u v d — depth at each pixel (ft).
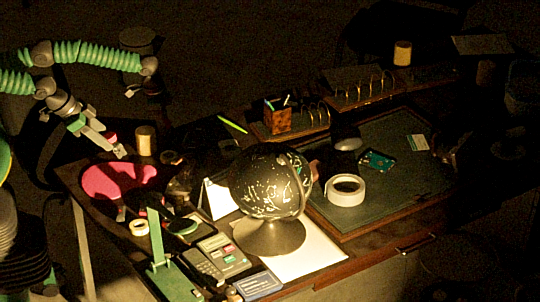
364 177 10.065
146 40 15.216
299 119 10.860
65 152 11.885
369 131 10.701
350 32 14.265
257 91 15.678
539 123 10.931
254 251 9.208
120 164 10.271
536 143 10.633
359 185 9.781
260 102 11.220
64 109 8.702
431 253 11.767
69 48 9.672
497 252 11.343
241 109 11.107
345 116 11.010
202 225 9.435
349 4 17.983
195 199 9.850
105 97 15.525
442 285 12.156
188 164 10.301
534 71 11.791
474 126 10.875
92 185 9.993
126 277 12.333
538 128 10.855
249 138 10.670
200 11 17.740
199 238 9.251
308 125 10.771
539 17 17.673
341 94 11.144
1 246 10.136
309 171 8.881
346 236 9.363
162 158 10.281
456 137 10.709
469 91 11.431
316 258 9.180
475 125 10.891
